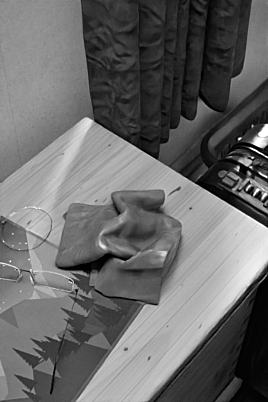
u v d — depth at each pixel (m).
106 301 0.839
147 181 0.968
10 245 0.893
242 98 1.660
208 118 1.557
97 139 1.021
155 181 0.968
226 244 0.898
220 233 0.909
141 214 0.878
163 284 0.857
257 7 1.455
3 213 0.929
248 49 1.534
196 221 0.922
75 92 1.080
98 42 0.918
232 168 1.031
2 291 0.847
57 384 0.768
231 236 0.906
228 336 1.008
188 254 0.887
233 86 1.576
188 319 0.825
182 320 0.824
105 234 0.832
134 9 0.838
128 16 0.841
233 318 0.969
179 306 0.837
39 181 0.967
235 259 0.882
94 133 1.029
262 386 1.240
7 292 0.846
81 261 0.844
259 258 0.883
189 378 0.948
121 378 0.775
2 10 0.853
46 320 0.821
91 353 0.793
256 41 1.547
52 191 0.955
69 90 1.064
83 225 0.908
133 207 0.892
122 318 0.824
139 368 0.783
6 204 0.939
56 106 1.059
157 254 0.803
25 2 0.879
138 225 0.857
